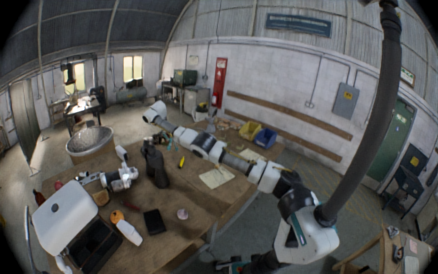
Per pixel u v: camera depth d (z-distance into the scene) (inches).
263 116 135.65
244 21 114.01
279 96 119.37
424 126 34.01
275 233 56.83
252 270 24.57
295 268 40.38
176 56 183.82
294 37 94.71
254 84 130.27
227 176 40.19
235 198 33.74
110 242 17.60
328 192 81.77
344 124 90.23
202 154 23.69
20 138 28.93
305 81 100.65
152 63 205.18
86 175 28.10
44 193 17.43
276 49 105.18
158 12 128.73
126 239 19.60
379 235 22.04
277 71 112.40
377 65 58.03
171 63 195.28
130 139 109.58
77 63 109.70
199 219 27.46
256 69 123.58
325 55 82.28
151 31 152.25
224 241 52.35
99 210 22.65
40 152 62.11
